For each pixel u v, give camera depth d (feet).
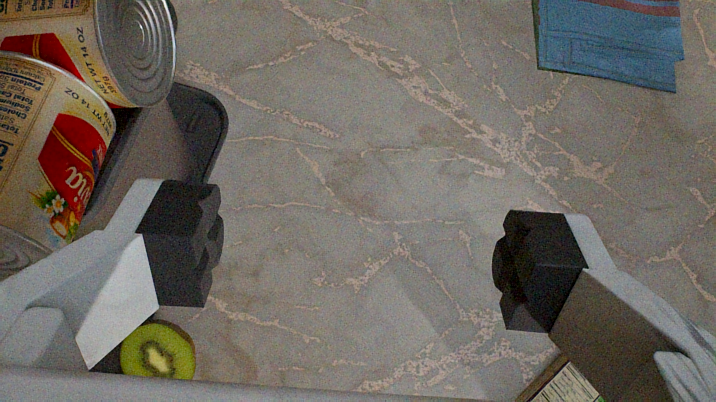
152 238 0.267
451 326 1.472
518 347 1.476
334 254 1.499
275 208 1.522
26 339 0.202
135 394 0.165
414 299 1.485
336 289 1.466
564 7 1.894
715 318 1.583
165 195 0.290
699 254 1.650
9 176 0.702
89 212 0.939
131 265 0.265
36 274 0.231
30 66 0.783
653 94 1.841
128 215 0.273
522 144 1.701
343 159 1.602
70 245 0.250
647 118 1.802
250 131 1.594
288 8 1.763
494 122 1.715
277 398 0.169
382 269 1.502
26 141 0.735
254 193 1.529
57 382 0.165
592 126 1.761
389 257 1.517
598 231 1.631
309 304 1.443
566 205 1.647
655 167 1.739
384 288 1.484
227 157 1.556
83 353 0.258
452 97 1.727
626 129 1.775
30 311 0.213
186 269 0.281
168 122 1.182
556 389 1.357
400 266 1.512
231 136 1.580
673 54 1.877
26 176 0.719
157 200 0.286
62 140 0.781
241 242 1.476
